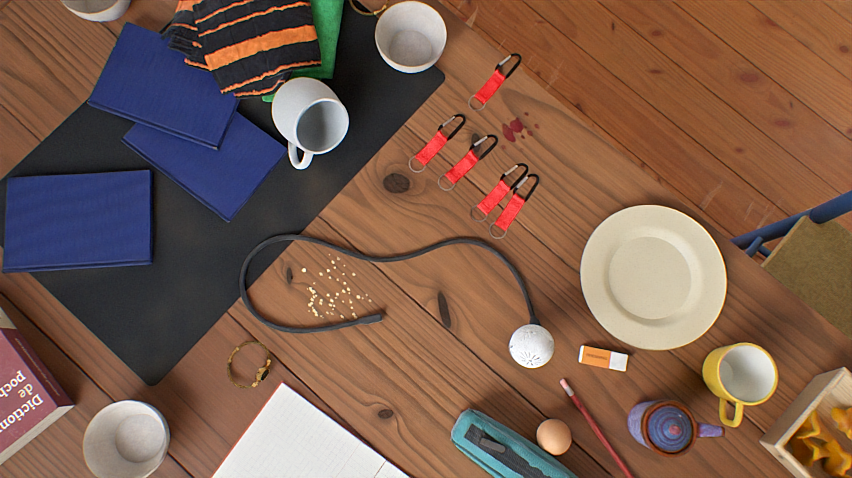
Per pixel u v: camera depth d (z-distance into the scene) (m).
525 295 0.895
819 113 1.772
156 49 0.925
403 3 0.922
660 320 0.894
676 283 0.907
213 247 0.898
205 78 0.919
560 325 0.897
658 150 1.740
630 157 1.734
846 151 1.755
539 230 0.920
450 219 0.919
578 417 0.875
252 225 0.906
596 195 0.931
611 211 0.928
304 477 0.847
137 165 0.916
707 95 1.772
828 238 1.239
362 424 0.864
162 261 0.893
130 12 0.961
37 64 0.941
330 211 0.916
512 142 0.942
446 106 0.949
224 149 0.913
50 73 0.939
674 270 0.910
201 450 0.853
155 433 0.851
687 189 1.723
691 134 1.751
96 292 0.882
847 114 1.774
